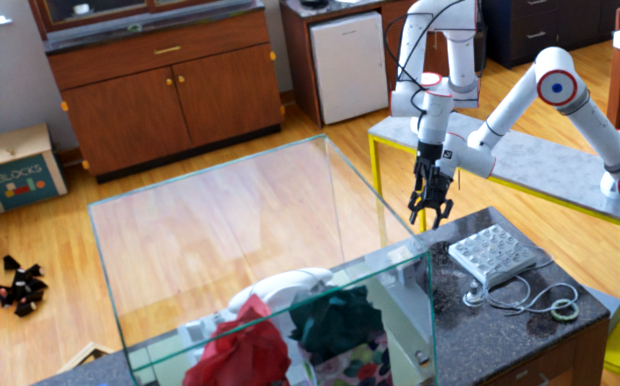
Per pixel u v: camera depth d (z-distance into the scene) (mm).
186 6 3911
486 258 2001
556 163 2491
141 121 3905
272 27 4537
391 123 2743
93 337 2970
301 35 4246
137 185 3985
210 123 4152
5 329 3001
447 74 4932
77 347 2919
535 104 4844
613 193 2291
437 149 1952
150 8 3803
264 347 1275
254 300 1302
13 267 3324
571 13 5400
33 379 2766
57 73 3533
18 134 3826
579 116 1993
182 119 4040
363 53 4418
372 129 2702
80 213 3749
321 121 4637
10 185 3680
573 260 3425
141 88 3820
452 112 2821
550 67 1918
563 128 4554
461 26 2246
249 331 1269
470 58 2422
